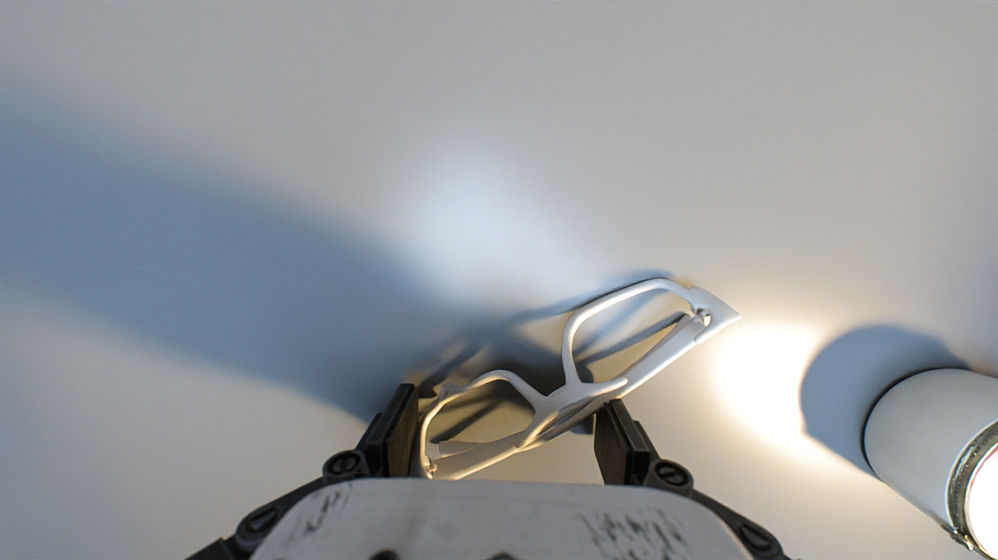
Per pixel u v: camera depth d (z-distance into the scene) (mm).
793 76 137
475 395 159
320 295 154
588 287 151
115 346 160
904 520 164
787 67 137
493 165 144
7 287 157
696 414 158
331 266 152
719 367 155
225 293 155
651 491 81
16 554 177
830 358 153
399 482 82
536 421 124
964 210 143
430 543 67
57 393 164
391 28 138
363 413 162
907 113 138
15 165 149
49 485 171
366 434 128
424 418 150
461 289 152
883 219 144
